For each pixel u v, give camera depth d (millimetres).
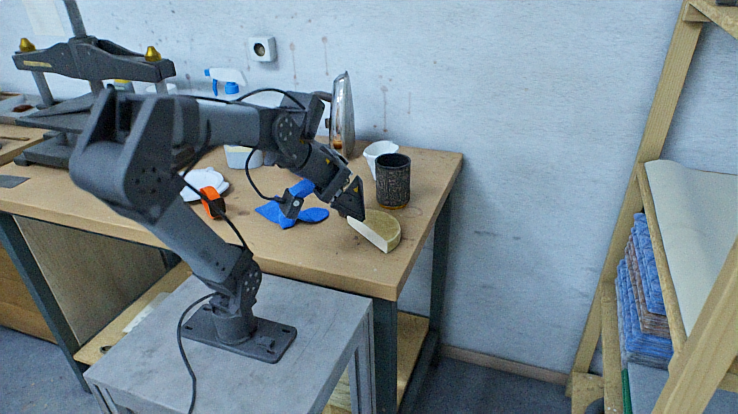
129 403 712
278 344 748
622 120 1152
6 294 1679
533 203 1348
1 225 1276
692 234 827
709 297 577
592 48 1093
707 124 1093
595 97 1146
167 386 695
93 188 500
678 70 1011
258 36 1351
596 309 1397
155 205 533
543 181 1303
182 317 727
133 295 1938
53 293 1594
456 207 1442
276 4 1299
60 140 1326
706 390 617
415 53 1240
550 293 1488
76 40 1157
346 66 1325
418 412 1584
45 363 1786
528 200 1348
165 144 511
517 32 1130
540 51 1135
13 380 1720
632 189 1177
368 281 864
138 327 798
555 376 1647
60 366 1773
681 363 628
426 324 1656
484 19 1140
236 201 1113
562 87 1160
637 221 1149
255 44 1351
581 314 1489
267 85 1444
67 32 1604
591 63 1110
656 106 1062
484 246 1480
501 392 1644
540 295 1505
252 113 651
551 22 1094
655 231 888
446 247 1453
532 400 1614
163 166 516
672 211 900
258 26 1352
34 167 1295
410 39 1225
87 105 1316
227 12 1361
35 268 1388
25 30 1665
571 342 1560
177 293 871
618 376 1065
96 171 488
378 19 1226
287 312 824
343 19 1257
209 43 1436
